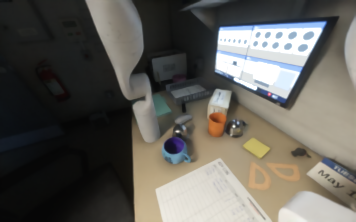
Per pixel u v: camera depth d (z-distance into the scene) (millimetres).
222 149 519
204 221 333
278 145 511
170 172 456
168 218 345
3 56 1313
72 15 1319
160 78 1296
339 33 351
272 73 485
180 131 549
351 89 356
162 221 342
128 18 208
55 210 627
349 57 93
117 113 2101
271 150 495
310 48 363
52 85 1456
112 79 1791
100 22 207
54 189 1153
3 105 1357
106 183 718
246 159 472
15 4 1103
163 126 673
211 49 946
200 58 1083
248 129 600
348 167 401
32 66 1431
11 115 1431
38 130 1619
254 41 523
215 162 472
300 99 480
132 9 211
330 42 371
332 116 407
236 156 486
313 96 440
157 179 439
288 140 527
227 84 870
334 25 321
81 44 1458
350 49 92
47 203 661
